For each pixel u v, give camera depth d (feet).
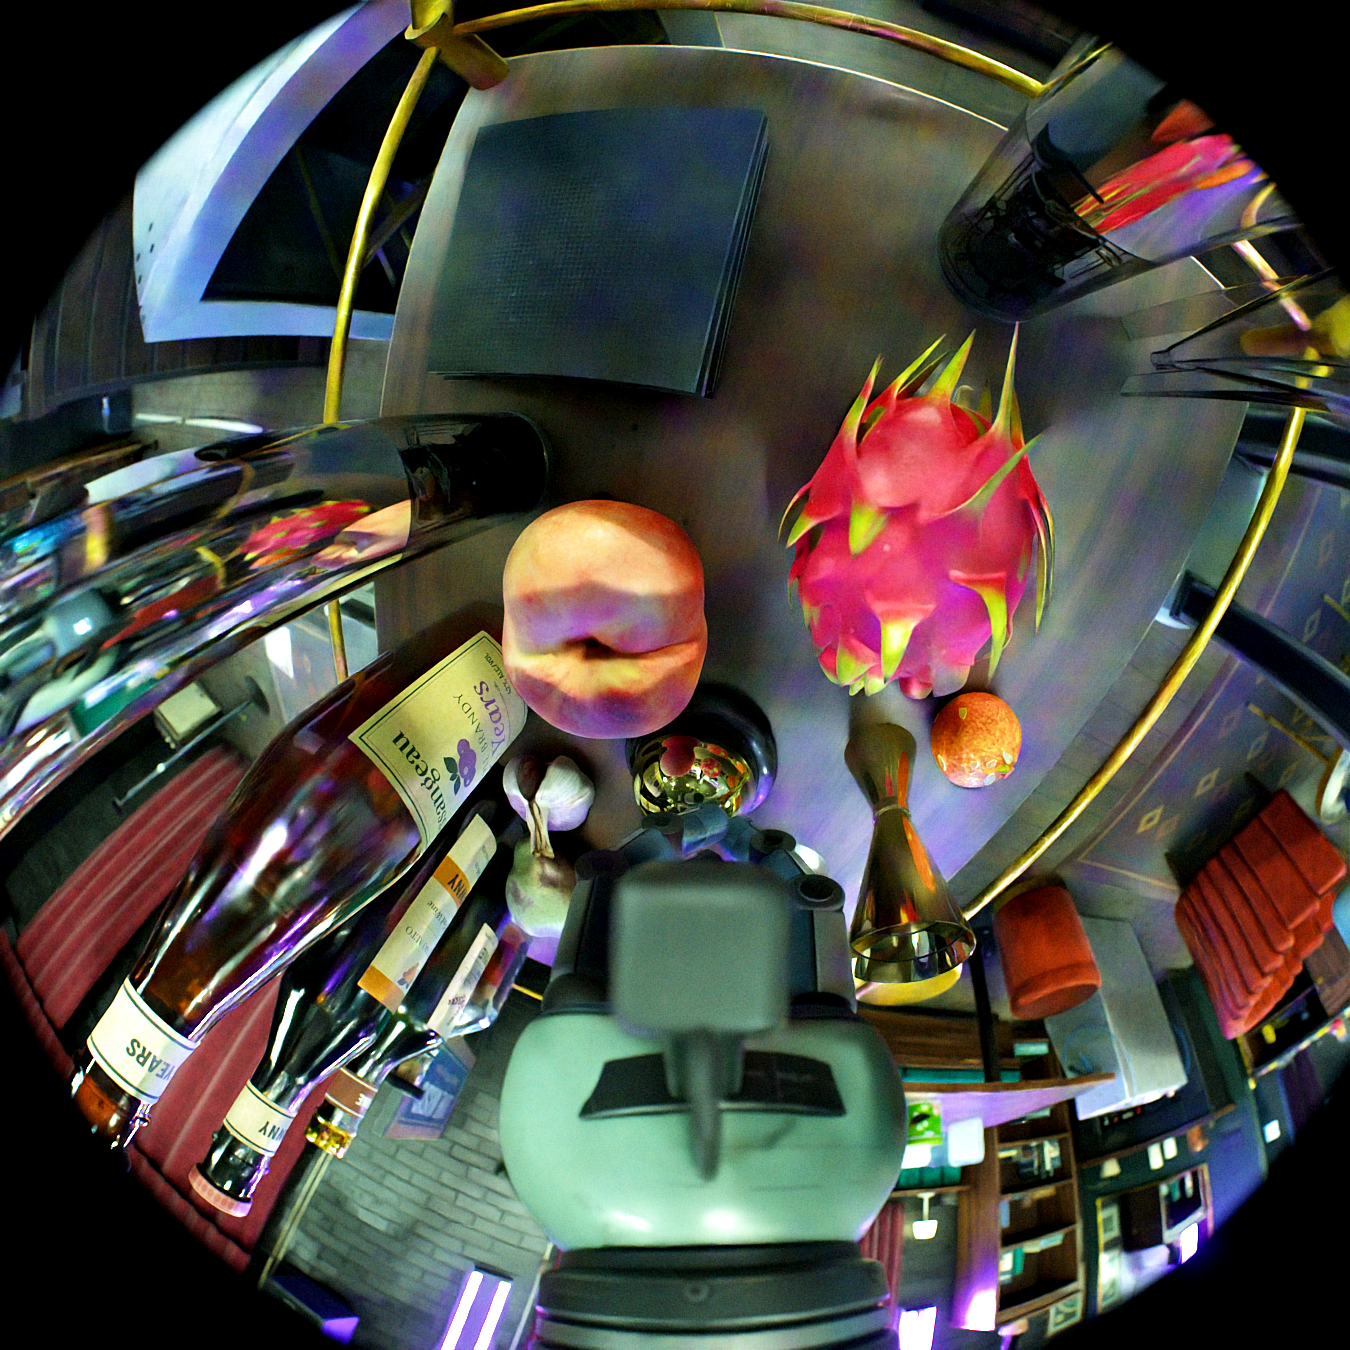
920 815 0.830
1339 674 0.715
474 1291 1.928
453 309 0.459
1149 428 0.413
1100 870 4.043
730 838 0.600
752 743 0.754
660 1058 0.209
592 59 0.272
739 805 0.709
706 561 0.677
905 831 0.566
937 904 0.426
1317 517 1.601
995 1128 4.616
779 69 0.266
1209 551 1.668
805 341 0.496
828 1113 0.184
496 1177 3.624
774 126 0.329
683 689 0.558
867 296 0.446
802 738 0.794
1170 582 0.506
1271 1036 2.317
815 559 0.451
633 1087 0.191
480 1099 4.580
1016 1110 2.910
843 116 0.301
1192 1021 3.919
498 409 0.610
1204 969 2.438
